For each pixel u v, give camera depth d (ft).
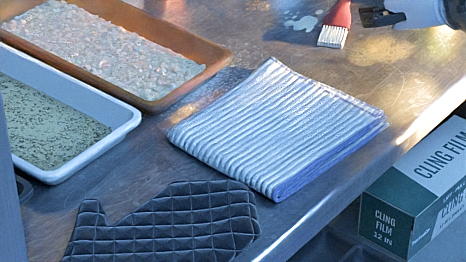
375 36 5.630
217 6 5.862
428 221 7.356
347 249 7.032
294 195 4.658
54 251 4.391
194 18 5.767
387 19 5.170
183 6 5.862
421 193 7.303
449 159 7.584
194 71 5.301
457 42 5.586
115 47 5.466
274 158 4.750
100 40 5.514
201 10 5.830
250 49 5.536
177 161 4.837
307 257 7.013
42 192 4.673
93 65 5.341
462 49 5.536
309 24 5.717
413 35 5.638
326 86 5.189
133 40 5.525
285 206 4.603
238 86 5.178
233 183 4.618
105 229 4.448
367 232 7.517
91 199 4.577
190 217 4.502
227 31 5.668
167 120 5.071
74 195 4.658
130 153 4.881
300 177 4.665
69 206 4.603
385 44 5.569
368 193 7.322
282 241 4.454
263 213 4.568
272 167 4.698
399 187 7.351
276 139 4.855
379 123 5.010
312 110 5.024
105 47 5.471
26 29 5.609
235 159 4.730
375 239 7.495
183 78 5.257
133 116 4.879
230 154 4.761
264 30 5.675
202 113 5.008
